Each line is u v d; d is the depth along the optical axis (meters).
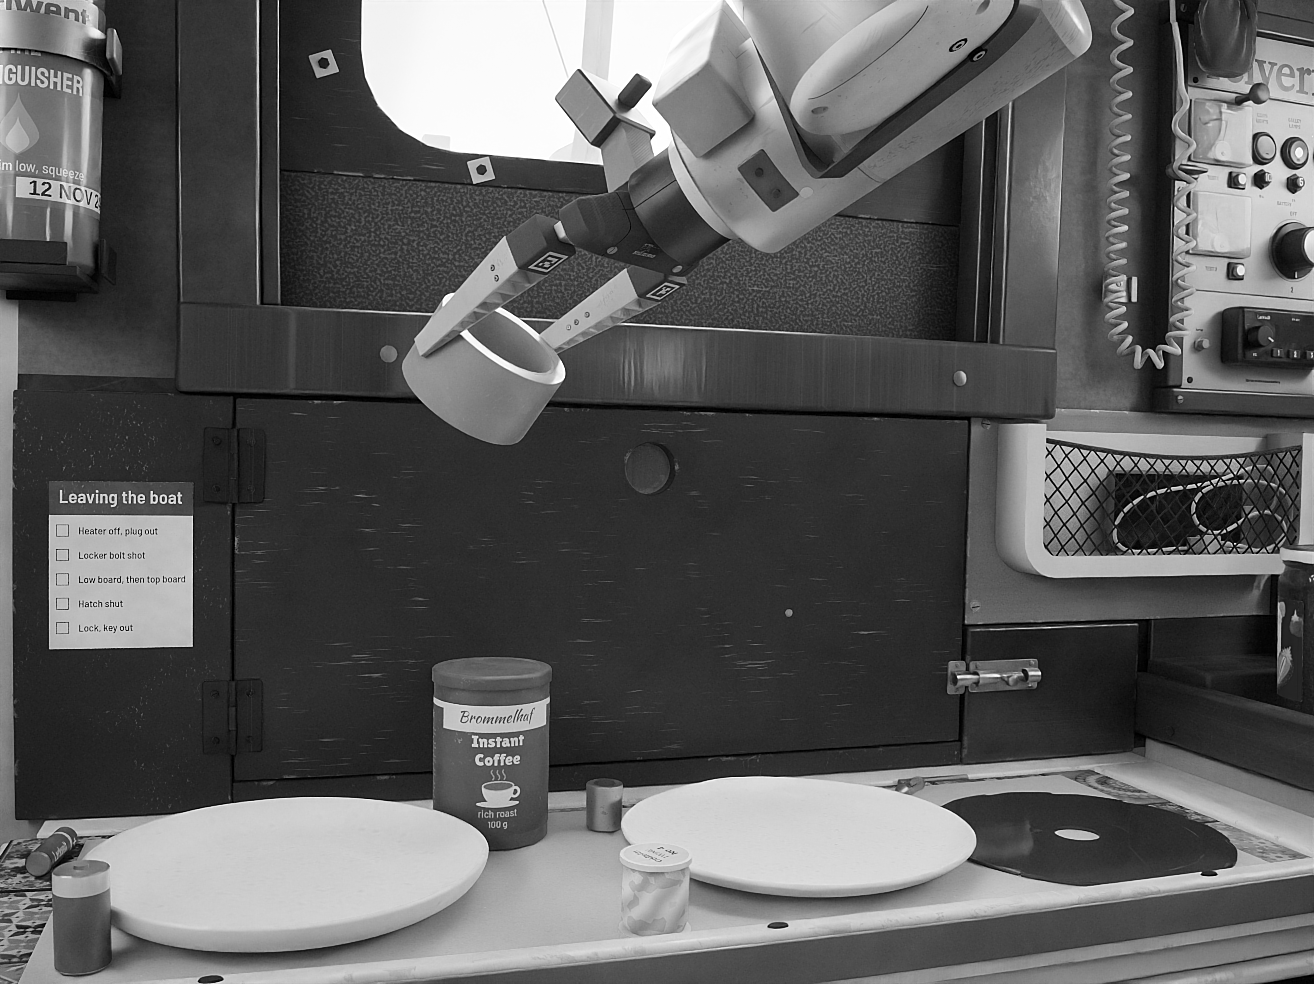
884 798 0.837
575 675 0.886
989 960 0.634
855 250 0.996
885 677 0.962
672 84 0.571
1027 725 1.003
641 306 0.748
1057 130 0.988
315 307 0.820
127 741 0.797
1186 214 1.032
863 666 0.956
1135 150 1.034
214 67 0.794
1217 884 0.678
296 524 0.824
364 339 0.826
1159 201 1.036
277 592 0.821
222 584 0.812
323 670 0.832
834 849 0.741
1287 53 1.060
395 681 0.847
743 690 0.926
